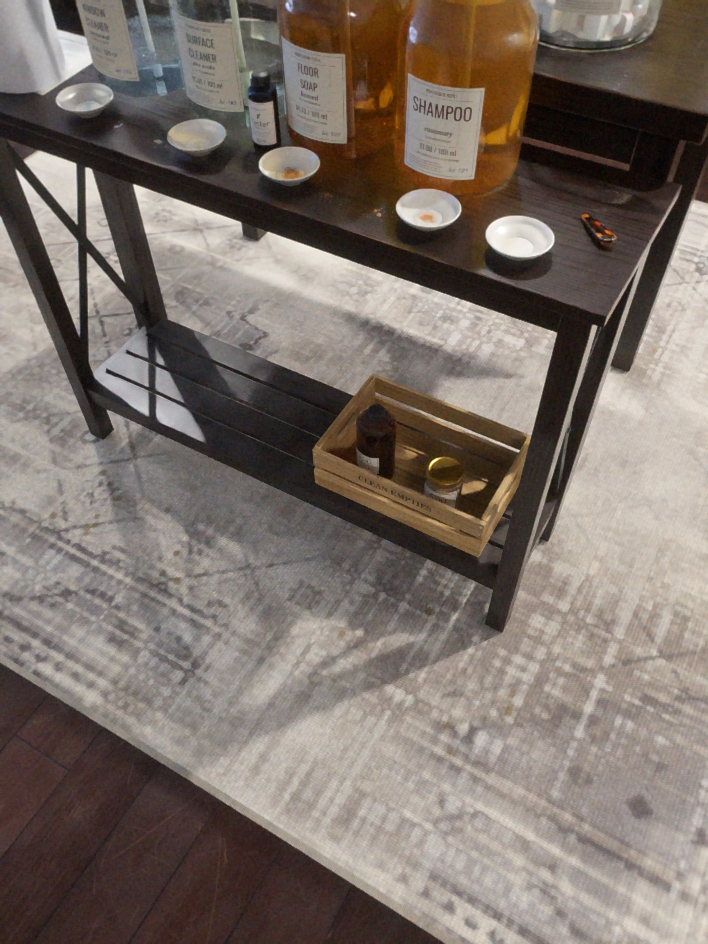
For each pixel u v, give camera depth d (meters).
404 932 1.221
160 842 1.302
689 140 1.009
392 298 2.132
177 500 1.722
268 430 1.623
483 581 1.438
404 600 1.567
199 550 1.642
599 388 1.304
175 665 1.486
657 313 2.085
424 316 2.086
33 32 1.156
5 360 1.994
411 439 1.592
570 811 1.322
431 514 1.395
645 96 1.005
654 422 1.851
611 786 1.347
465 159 0.972
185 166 1.082
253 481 1.753
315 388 1.695
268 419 1.641
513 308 0.966
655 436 1.825
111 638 1.521
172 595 1.578
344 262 2.229
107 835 1.309
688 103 0.993
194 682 1.465
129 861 1.285
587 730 1.405
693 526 1.671
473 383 1.934
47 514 1.702
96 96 1.178
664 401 1.891
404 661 1.488
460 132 0.946
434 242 0.974
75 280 2.187
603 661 1.485
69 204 2.409
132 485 1.748
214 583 1.594
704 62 1.058
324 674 1.473
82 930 1.227
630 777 1.356
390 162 1.085
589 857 1.279
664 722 1.414
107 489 1.742
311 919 1.232
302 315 2.092
